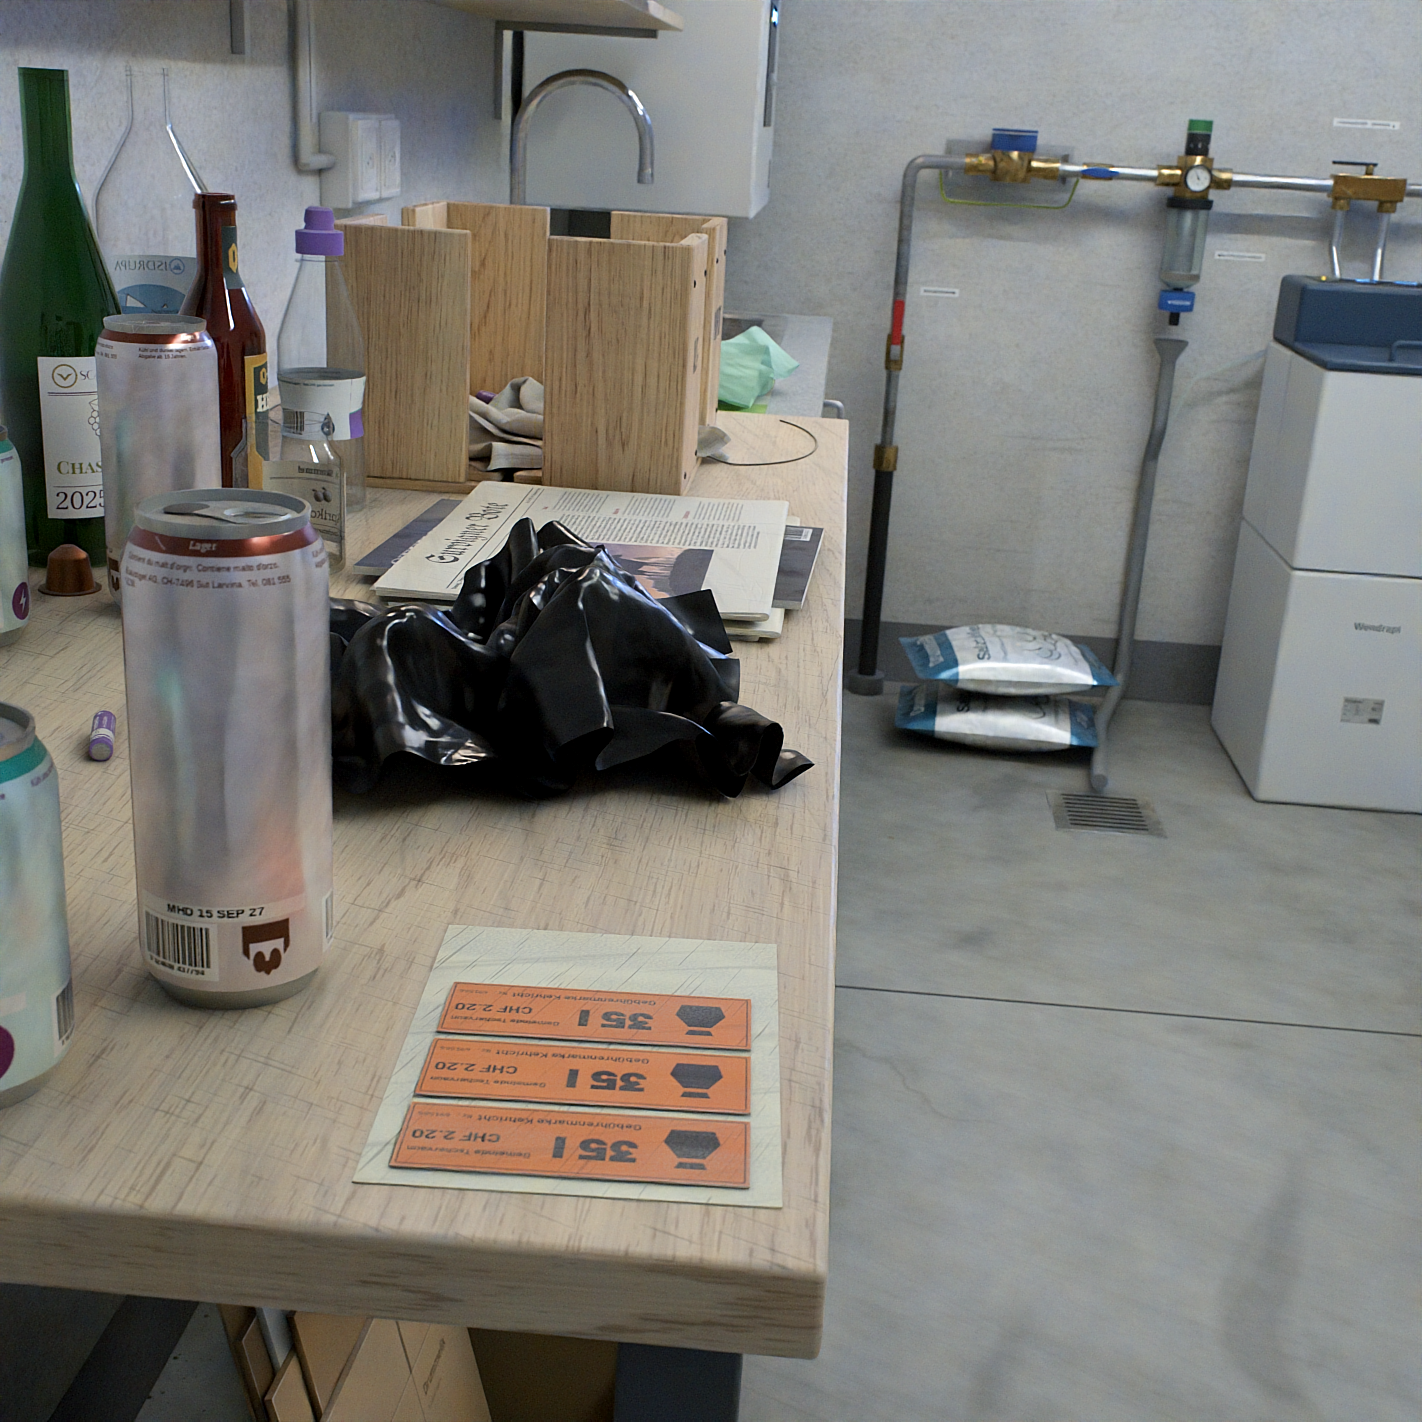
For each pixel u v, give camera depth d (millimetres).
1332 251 3547
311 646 575
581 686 772
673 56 2951
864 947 2711
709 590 1023
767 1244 494
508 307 1711
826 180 3665
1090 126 3594
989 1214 2066
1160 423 3677
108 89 1389
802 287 3737
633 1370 513
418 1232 491
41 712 870
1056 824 3226
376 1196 506
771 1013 620
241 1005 601
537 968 642
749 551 1192
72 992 553
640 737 797
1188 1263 1997
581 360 1357
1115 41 3540
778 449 1658
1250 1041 2497
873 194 3667
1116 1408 1764
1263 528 3490
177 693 559
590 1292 491
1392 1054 2484
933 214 3671
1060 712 3559
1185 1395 1788
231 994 595
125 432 987
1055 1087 2347
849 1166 2144
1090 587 3895
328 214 1252
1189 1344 1864
